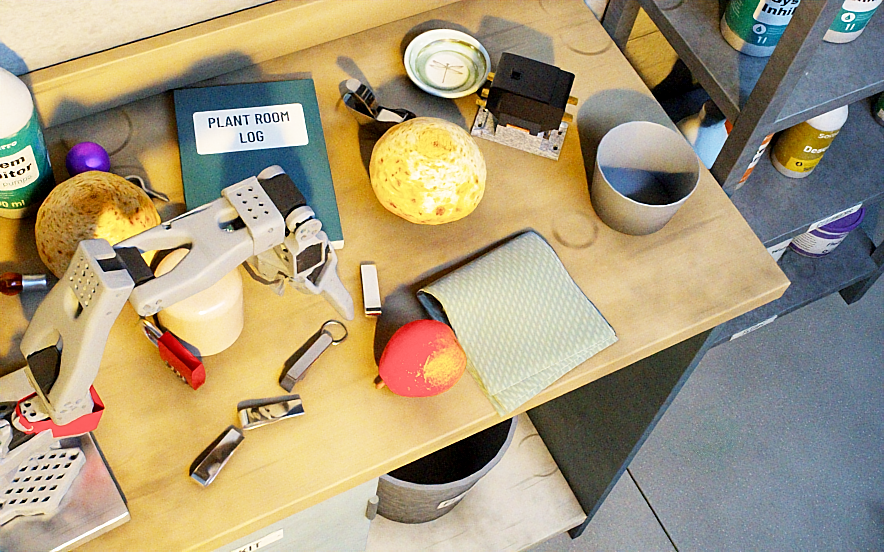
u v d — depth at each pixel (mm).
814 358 2224
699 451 2097
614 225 1211
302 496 1036
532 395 1108
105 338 878
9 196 1111
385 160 1133
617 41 1579
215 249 887
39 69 1164
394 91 1283
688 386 2162
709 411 2140
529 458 1923
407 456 1076
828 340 2248
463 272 1145
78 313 875
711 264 1213
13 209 1131
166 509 1016
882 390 2204
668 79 1820
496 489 1889
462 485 1622
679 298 1187
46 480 983
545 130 1223
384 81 1289
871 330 2271
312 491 1039
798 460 2110
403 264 1171
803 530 2041
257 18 1223
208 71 1252
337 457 1058
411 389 1055
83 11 1128
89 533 981
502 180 1238
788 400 2171
